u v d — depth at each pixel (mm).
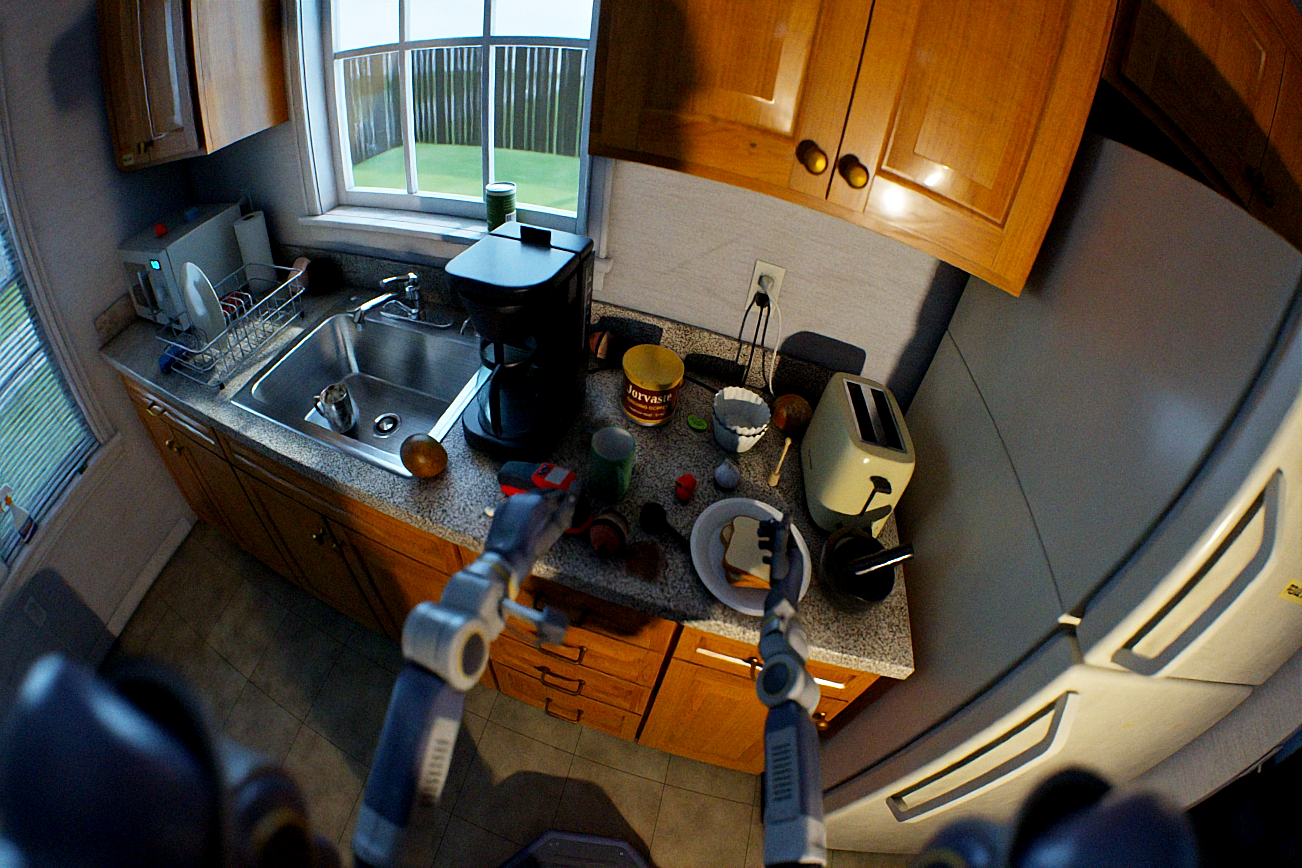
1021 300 621
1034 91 393
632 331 1152
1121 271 378
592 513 797
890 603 771
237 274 1184
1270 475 155
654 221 991
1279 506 143
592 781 1284
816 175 570
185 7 502
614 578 749
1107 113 493
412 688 367
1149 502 311
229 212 1070
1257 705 285
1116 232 384
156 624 1217
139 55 553
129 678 114
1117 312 388
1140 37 258
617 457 889
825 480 824
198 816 87
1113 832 84
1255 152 210
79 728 61
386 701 1329
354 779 1134
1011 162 464
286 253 1259
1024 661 475
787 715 489
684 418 1039
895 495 772
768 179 593
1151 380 325
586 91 908
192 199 1207
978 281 776
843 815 824
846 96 494
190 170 1136
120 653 1071
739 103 543
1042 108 401
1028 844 123
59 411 805
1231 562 215
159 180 1018
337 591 1259
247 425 841
